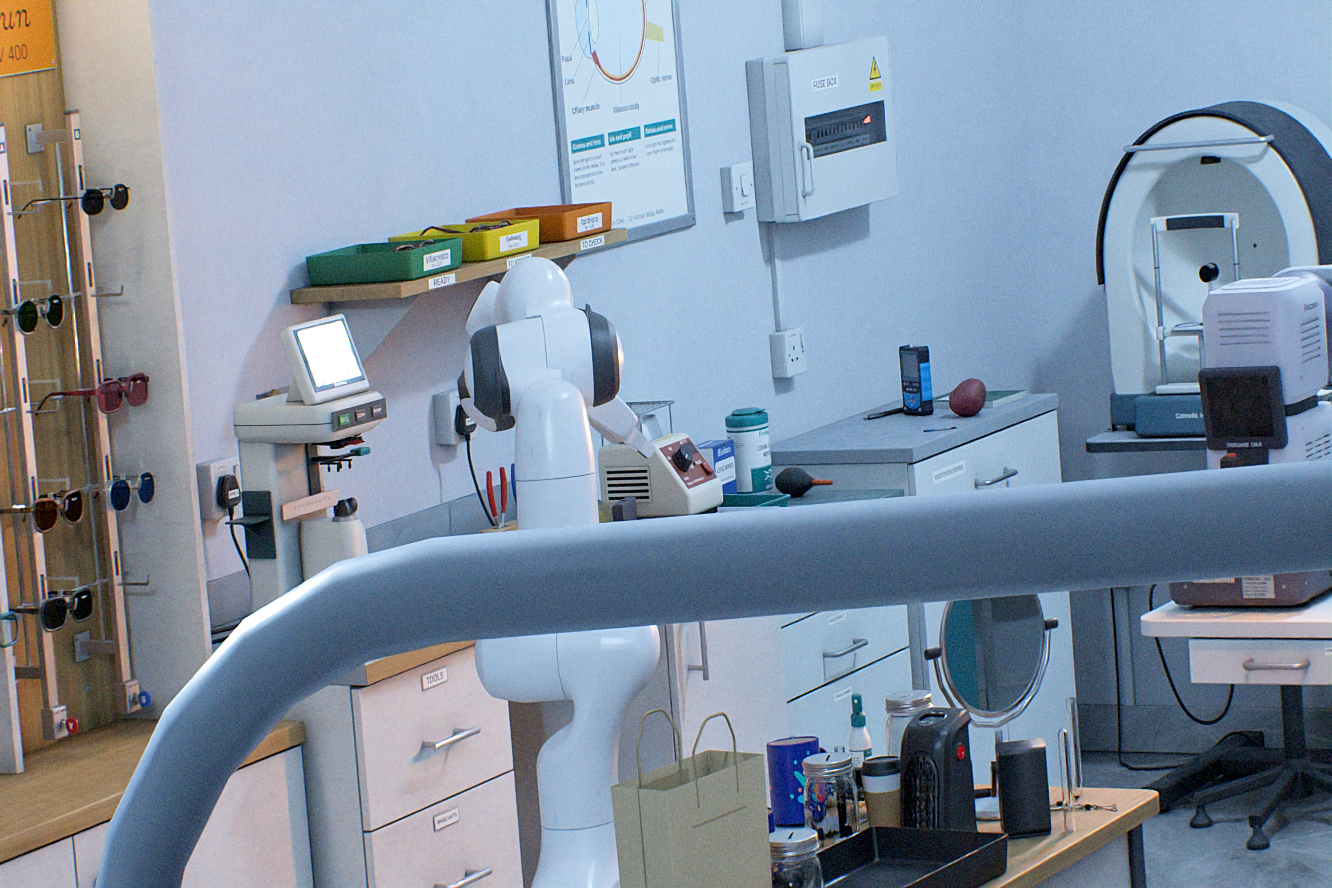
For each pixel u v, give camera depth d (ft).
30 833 21.007
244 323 24.851
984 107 32.908
